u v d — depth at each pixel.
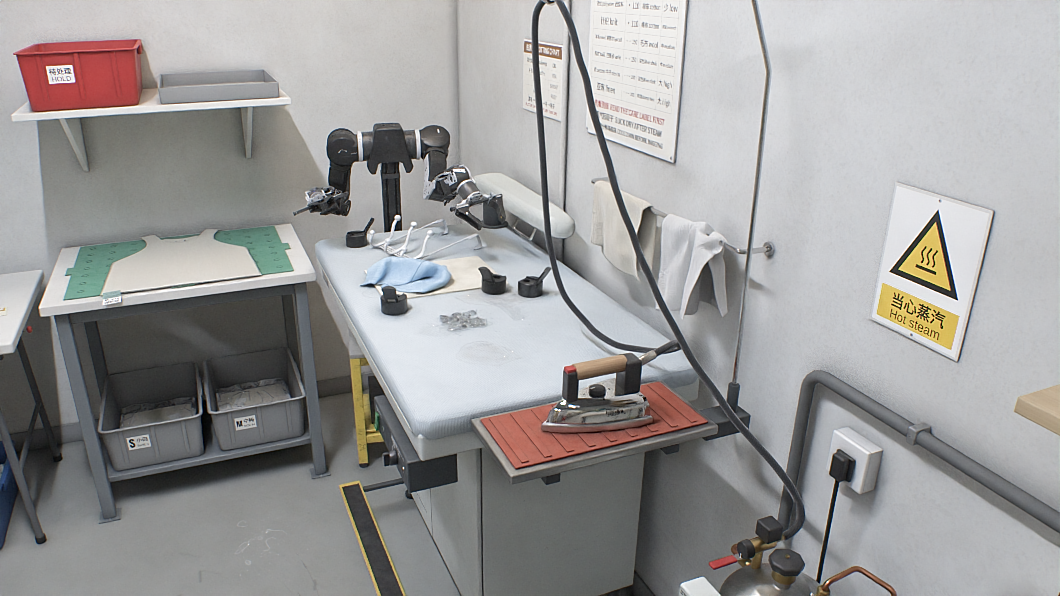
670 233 1.701
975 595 1.194
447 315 1.952
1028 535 1.096
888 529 1.349
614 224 1.923
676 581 2.069
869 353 1.338
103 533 2.511
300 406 2.774
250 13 2.733
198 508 2.648
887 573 1.364
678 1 1.684
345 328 3.314
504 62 2.654
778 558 1.324
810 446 1.511
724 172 1.640
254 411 2.707
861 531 1.412
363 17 2.892
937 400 1.218
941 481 1.230
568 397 1.456
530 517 1.892
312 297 3.206
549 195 2.471
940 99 1.135
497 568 1.910
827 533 1.428
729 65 1.573
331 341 3.310
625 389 1.496
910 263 1.225
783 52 1.425
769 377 1.599
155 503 2.667
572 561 2.005
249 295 2.510
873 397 1.343
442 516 2.145
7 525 2.508
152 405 2.980
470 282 2.172
